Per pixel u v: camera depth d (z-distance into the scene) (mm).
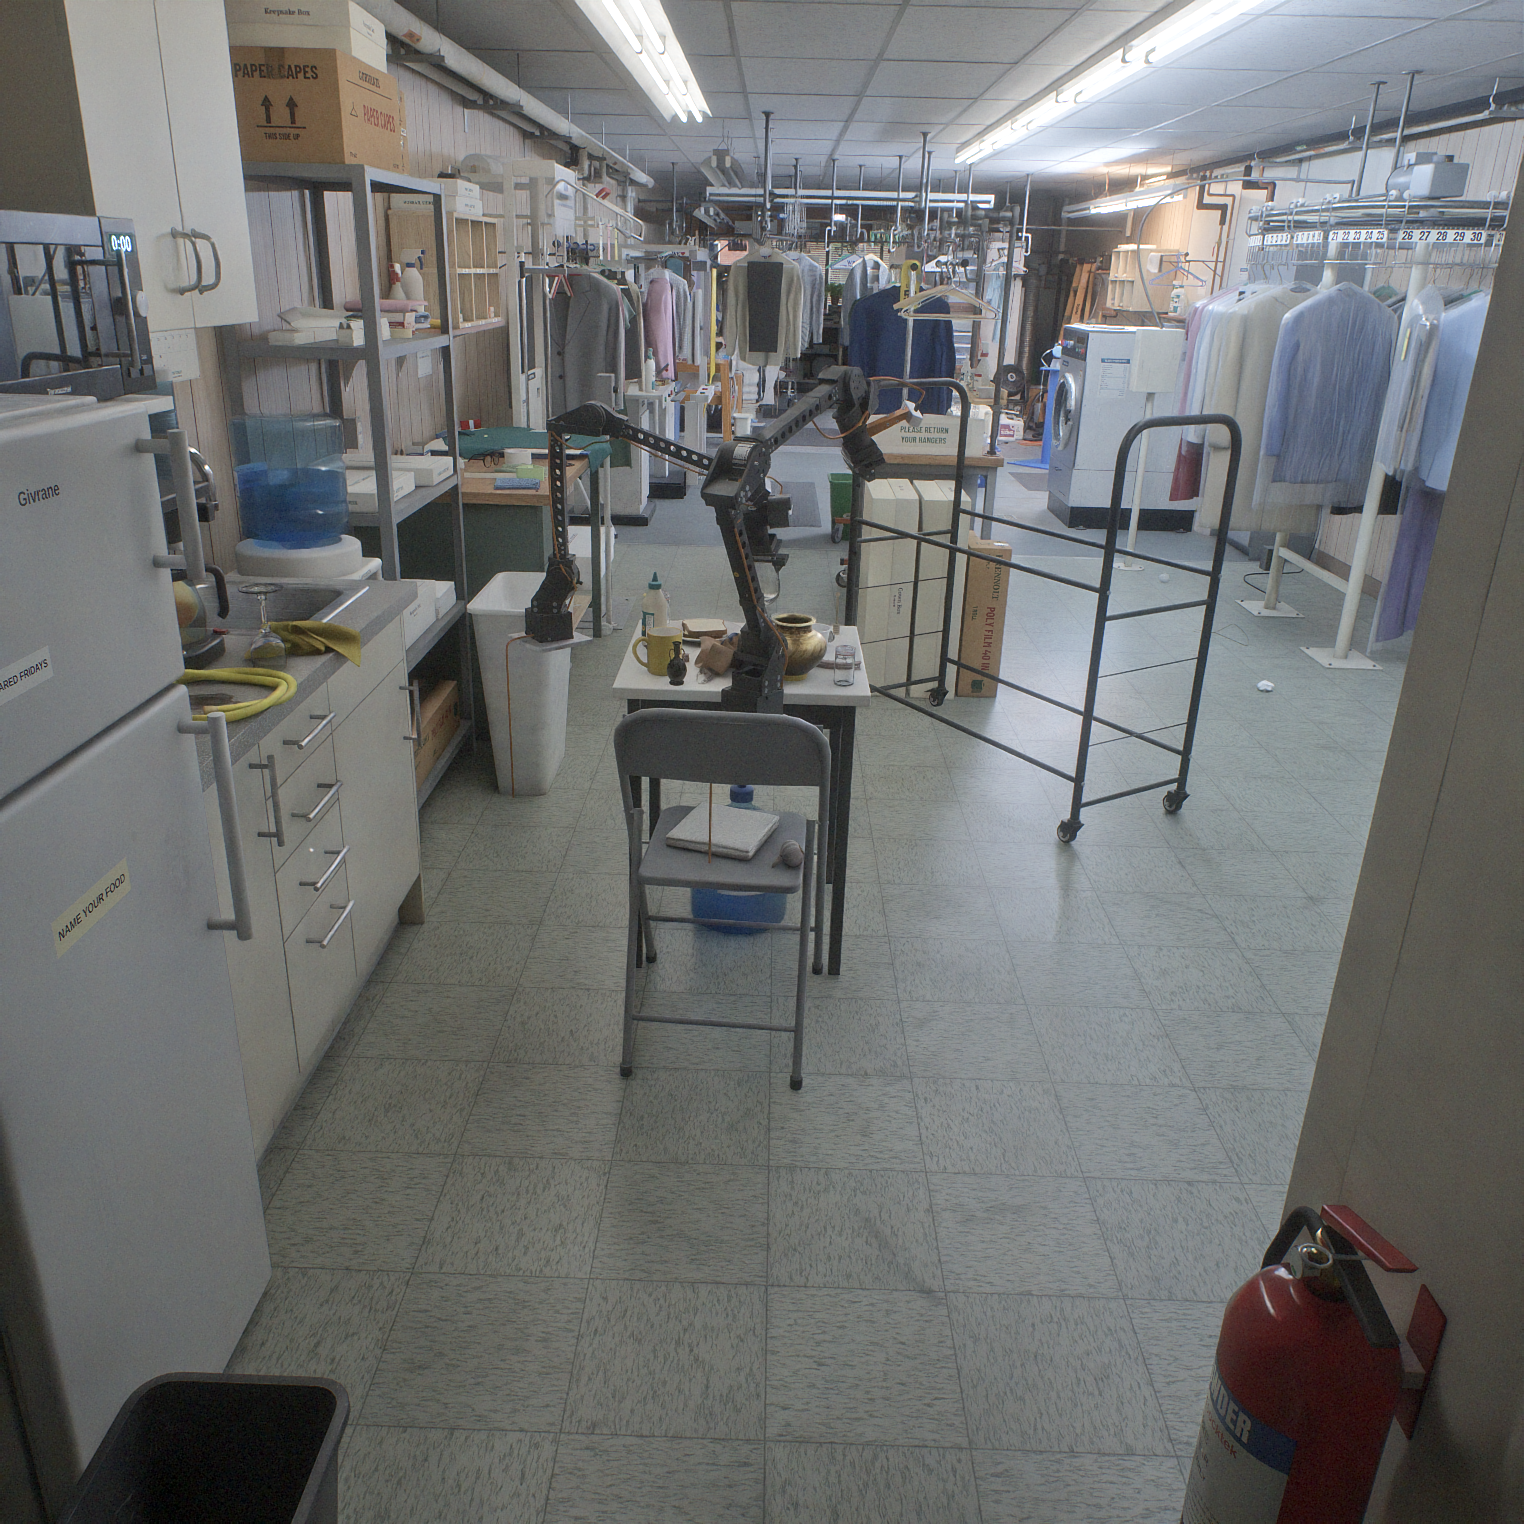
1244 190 9132
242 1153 1934
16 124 2028
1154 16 4304
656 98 6203
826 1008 2949
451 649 4404
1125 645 5928
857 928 3311
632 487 8284
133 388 2025
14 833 1317
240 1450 1506
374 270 3147
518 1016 2883
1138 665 5628
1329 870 3715
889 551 4892
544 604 3042
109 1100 1529
